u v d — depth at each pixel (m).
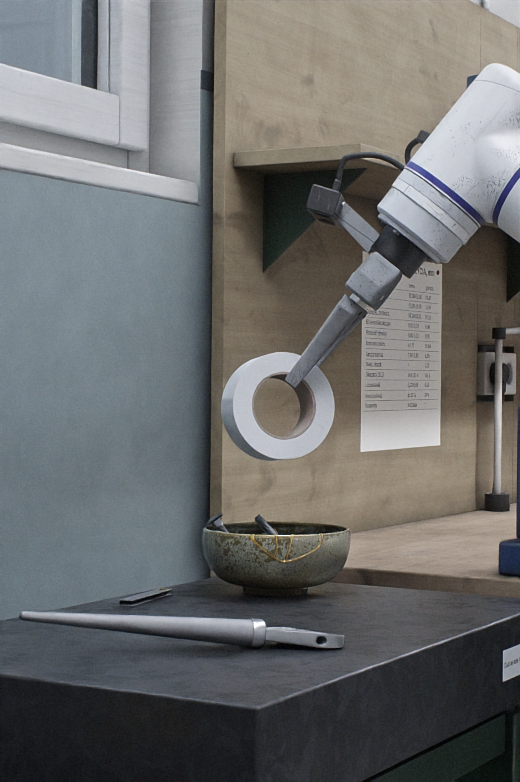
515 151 1.569
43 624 1.469
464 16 2.692
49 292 1.761
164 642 1.377
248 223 2.069
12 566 1.710
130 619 1.315
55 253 1.769
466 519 2.591
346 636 1.418
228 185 2.023
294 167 2.028
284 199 2.086
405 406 2.504
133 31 1.993
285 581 1.641
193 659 1.296
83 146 1.942
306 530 1.772
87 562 1.830
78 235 1.806
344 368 2.316
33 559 1.742
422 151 1.612
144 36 2.015
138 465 1.918
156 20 2.066
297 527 1.776
